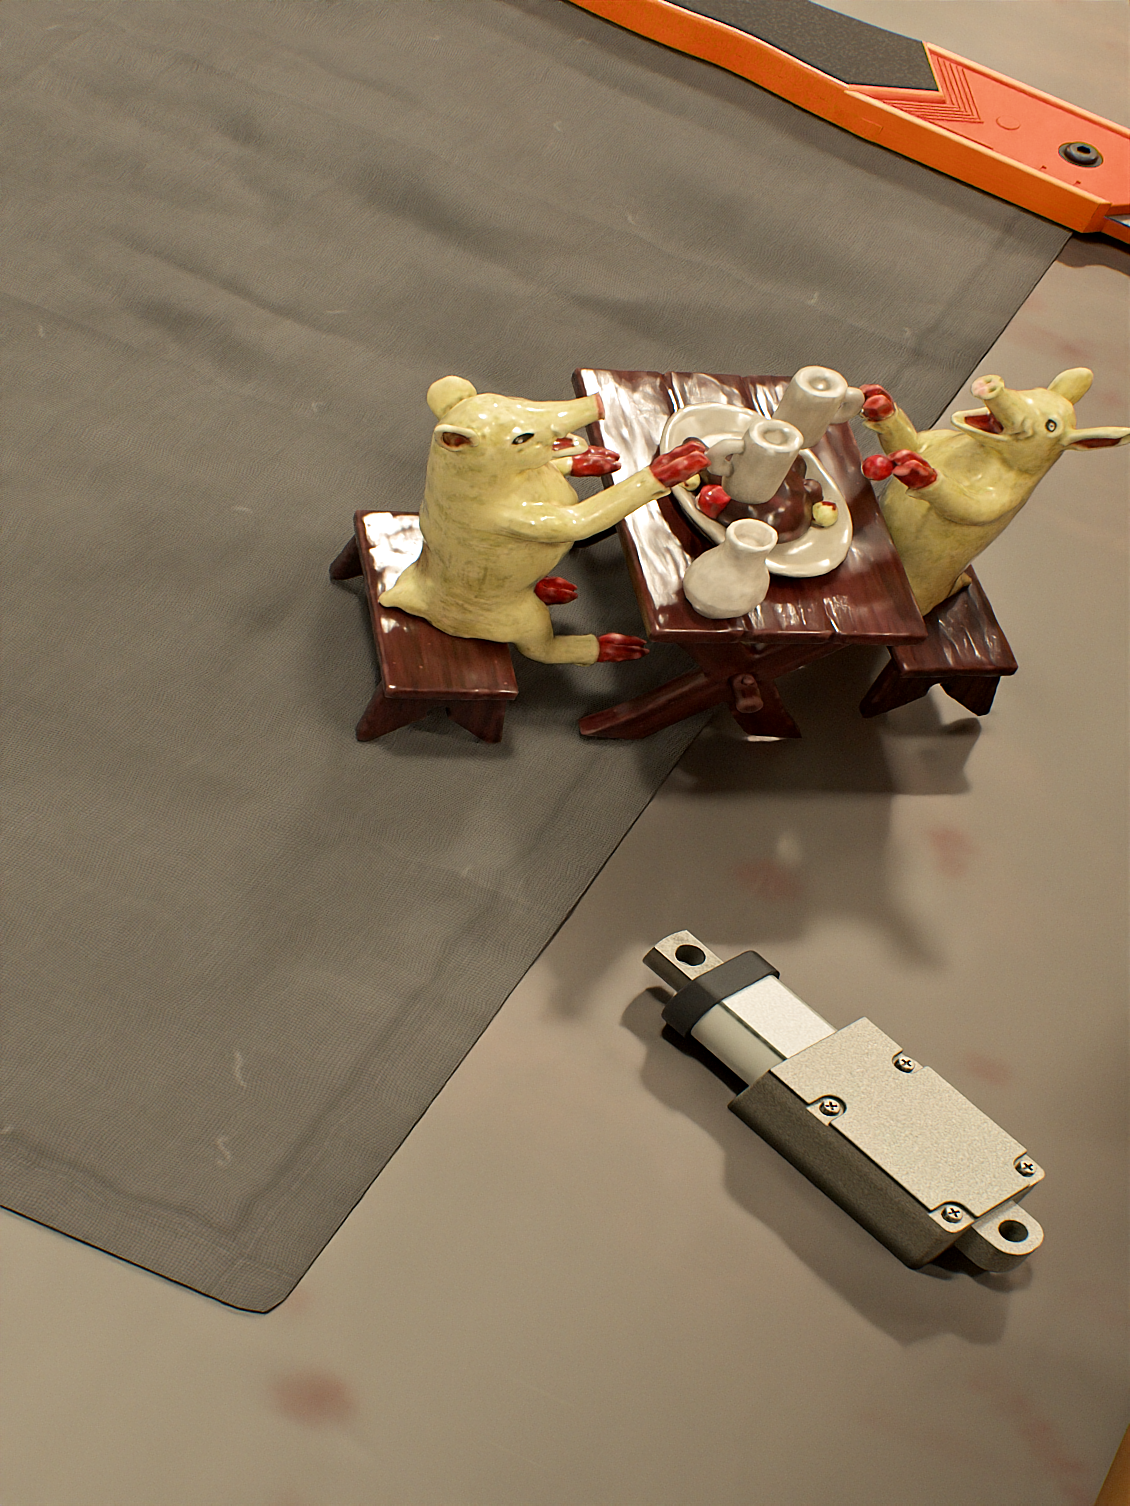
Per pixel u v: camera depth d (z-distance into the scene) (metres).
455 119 0.547
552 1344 0.379
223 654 0.446
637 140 0.557
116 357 0.484
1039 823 0.460
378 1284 0.379
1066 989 0.438
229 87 0.540
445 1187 0.391
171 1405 0.361
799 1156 0.403
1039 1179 0.397
